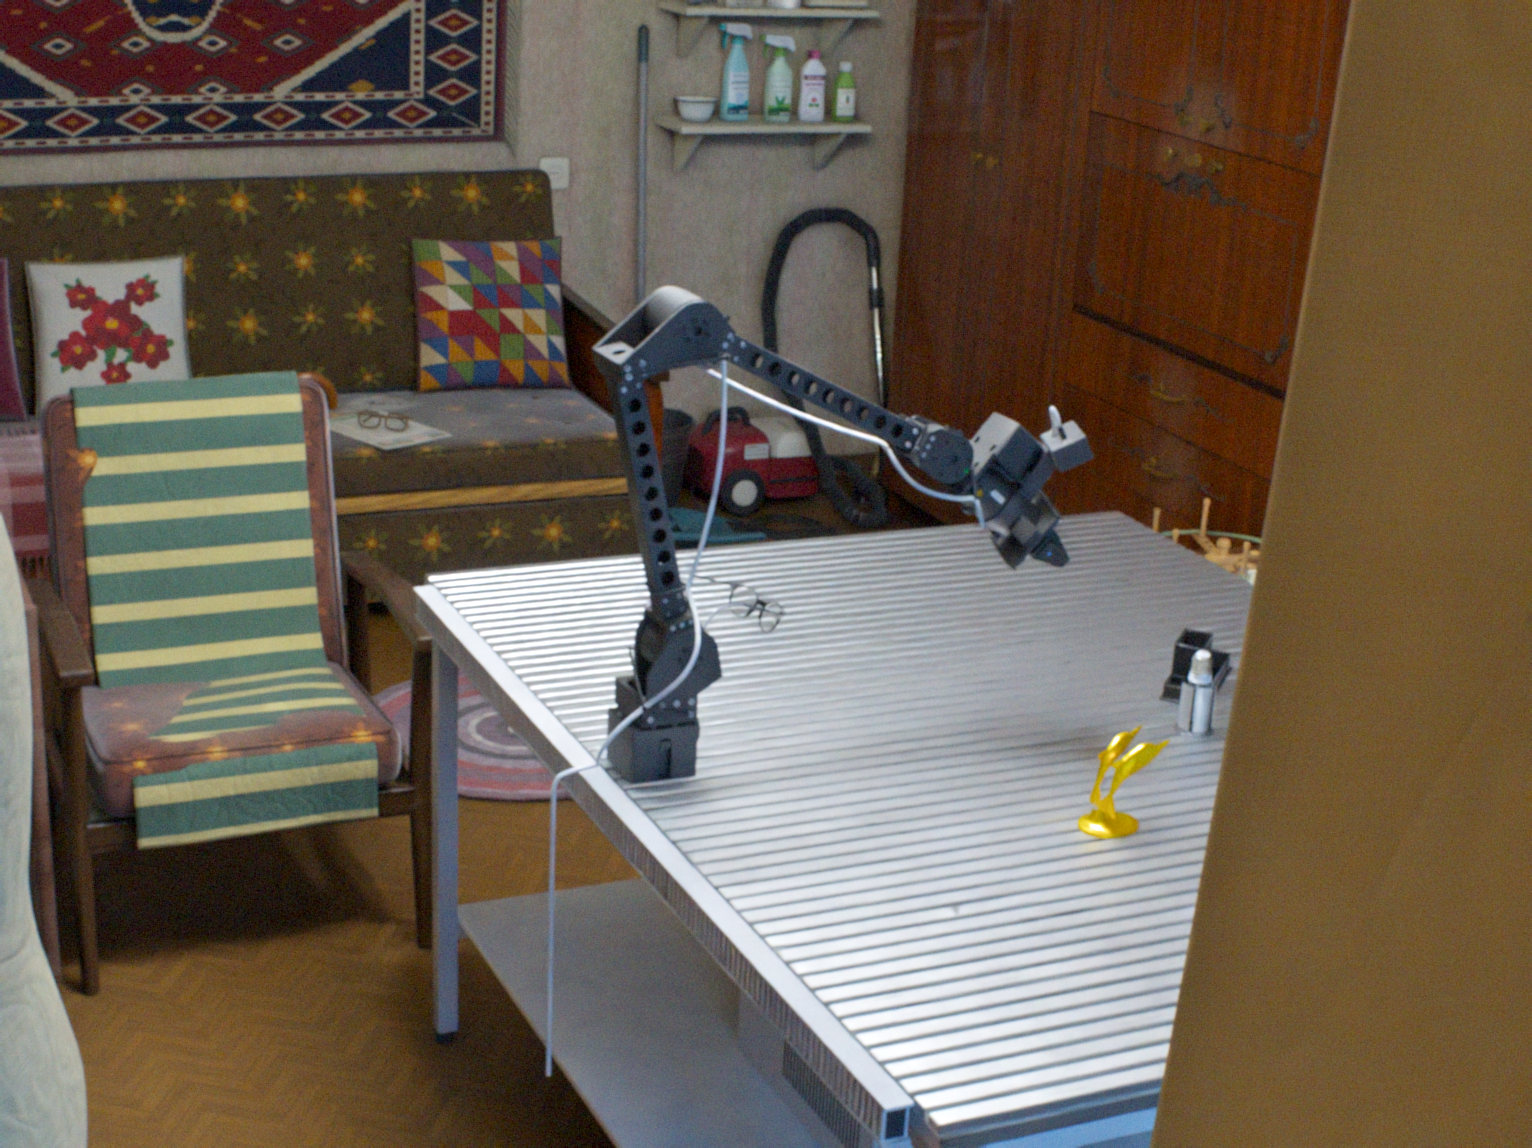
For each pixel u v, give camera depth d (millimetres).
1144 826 2733
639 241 6252
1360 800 122
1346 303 112
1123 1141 3099
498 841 4399
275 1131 3416
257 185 5704
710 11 6010
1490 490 117
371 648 5314
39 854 3511
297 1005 3772
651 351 2593
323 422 4132
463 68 5982
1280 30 4613
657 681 2738
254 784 3741
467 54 5974
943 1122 2100
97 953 3753
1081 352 5437
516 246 5874
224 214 5666
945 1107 2131
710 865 2575
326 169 5943
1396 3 107
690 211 6394
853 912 2486
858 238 6630
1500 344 115
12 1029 1748
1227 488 4947
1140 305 5184
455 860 3584
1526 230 113
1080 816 2755
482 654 3154
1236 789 120
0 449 5164
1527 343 115
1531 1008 131
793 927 2446
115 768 3656
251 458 4062
